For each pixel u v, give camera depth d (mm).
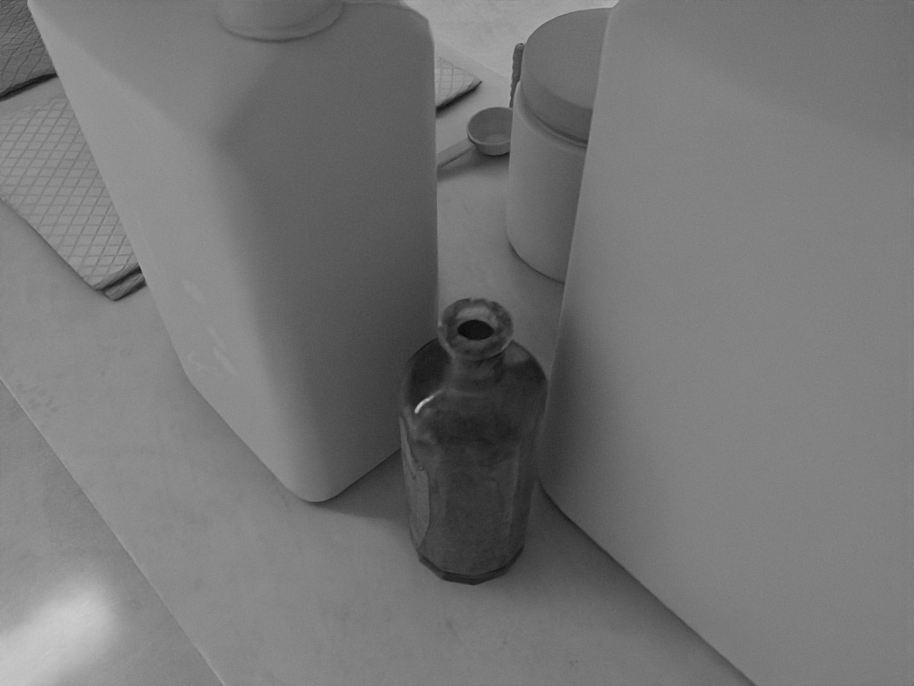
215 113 226
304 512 394
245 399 357
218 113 226
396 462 412
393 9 254
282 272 273
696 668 347
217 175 238
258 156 236
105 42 251
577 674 345
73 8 261
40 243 515
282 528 388
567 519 392
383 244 302
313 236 273
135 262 494
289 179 250
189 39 239
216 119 227
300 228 266
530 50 431
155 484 403
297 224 264
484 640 354
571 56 428
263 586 370
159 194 281
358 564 376
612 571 375
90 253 497
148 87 239
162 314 394
